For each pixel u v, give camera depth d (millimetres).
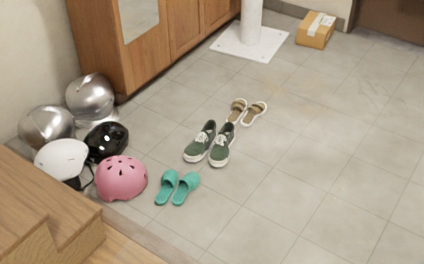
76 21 2600
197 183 2331
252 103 2824
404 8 3177
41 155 2223
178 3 2807
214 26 3235
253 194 2302
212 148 2452
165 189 2302
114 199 2289
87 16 2516
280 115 2739
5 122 2544
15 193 1798
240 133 2629
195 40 3101
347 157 2482
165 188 2307
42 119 2368
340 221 2177
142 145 2566
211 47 3263
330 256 2041
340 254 2048
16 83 2508
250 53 3202
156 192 2319
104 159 2425
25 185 2095
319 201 2266
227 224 2172
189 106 2809
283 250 2066
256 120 2709
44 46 2571
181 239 2114
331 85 2947
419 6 3112
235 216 2205
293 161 2464
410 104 2800
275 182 2358
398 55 3187
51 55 2635
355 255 2043
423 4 3090
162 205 2258
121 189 2223
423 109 2765
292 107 2792
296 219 2189
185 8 2886
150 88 2945
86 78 2578
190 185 2299
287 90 2914
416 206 2237
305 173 2401
